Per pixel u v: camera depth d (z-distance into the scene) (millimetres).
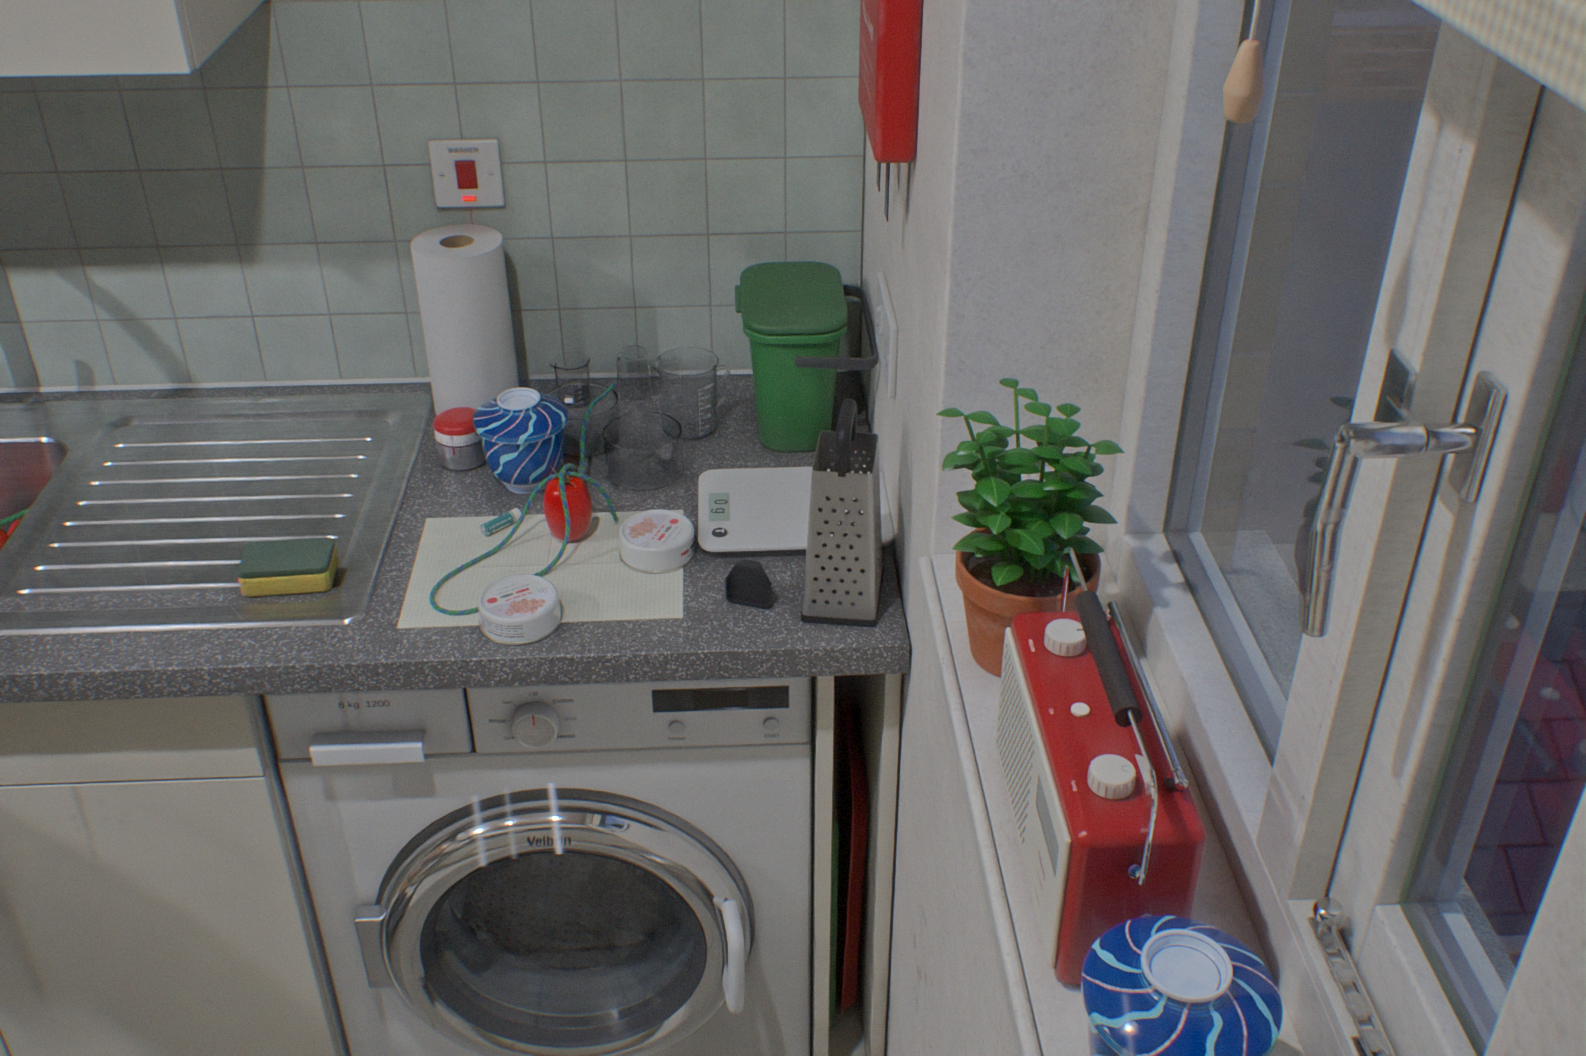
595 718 1648
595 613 1583
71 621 1570
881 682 1657
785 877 1800
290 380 2017
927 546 1402
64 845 1682
